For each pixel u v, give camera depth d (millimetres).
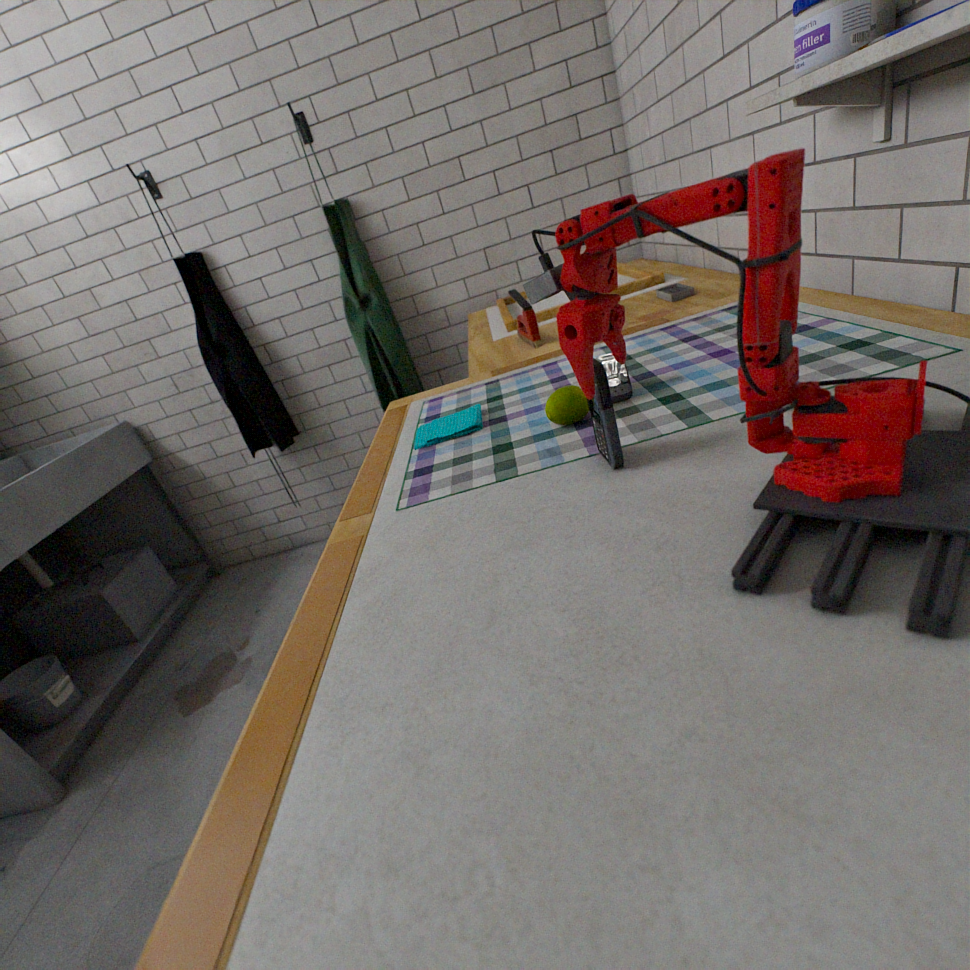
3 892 1435
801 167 371
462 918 261
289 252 2168
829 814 253
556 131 2009
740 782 278
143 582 2350
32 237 2116
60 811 1637
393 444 946
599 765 309
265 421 2321
